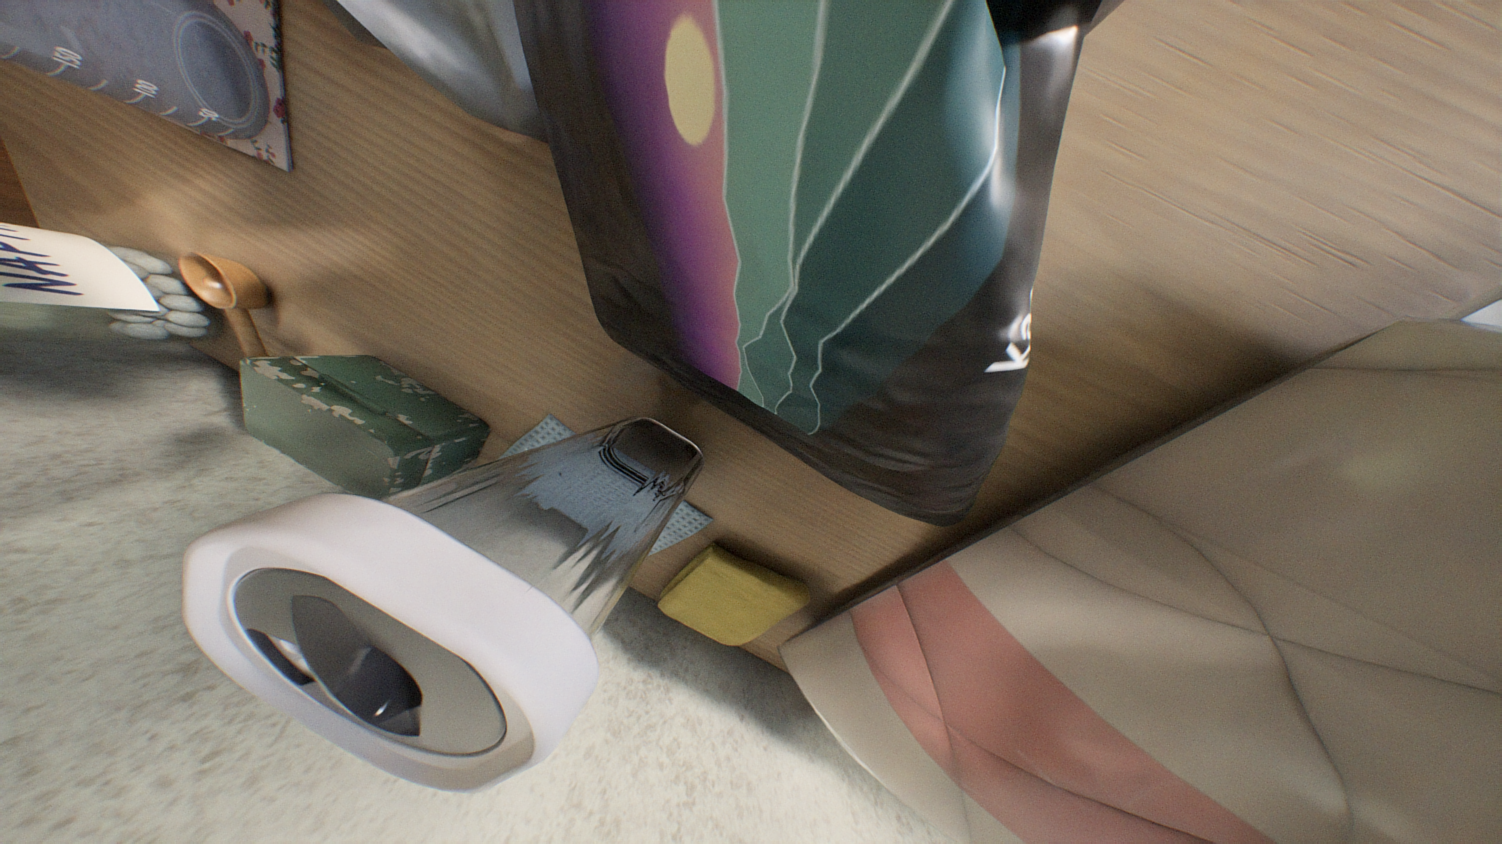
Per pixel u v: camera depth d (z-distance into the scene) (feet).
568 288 0.477
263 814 0.334
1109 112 0.285
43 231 0.543
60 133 0.590
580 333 0.503
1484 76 0.236
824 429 0.213
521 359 0.551
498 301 0.515
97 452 0.529
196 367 0.748
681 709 0.593
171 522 0.496
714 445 0.529
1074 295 0.342
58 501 0.461
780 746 0.615
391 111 0.433
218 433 0.642
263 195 0.539
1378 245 0.280
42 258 0.517
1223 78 0.263
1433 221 0.268
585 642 0.167
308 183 0.509
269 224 0.561
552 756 0.465
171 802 0.318
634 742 0.521
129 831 0.299
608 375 0.522
